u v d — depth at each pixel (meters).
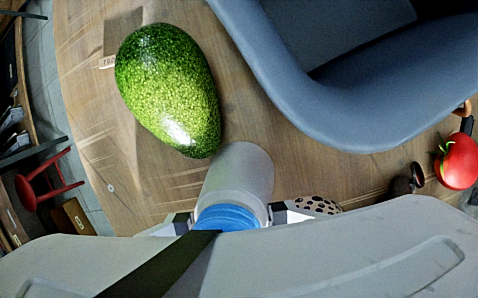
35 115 1.153
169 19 0.171
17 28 0.680
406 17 0.139
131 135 0.208
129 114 0.202
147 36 0.110
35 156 1.266
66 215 1.375
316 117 0.053
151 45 0.110
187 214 0.123
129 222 0.244
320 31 0.159
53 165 1.258
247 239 0.073
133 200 0.232
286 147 0.197
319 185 0.205
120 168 0.221
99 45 0.182
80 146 0.220
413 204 0.072
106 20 0.173
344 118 0.055
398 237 0.055
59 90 1.075
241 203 0.120
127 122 0.205
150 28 0.112
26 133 0.882
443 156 0.160
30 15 0.743
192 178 0.215
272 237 0.072
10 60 0.734
